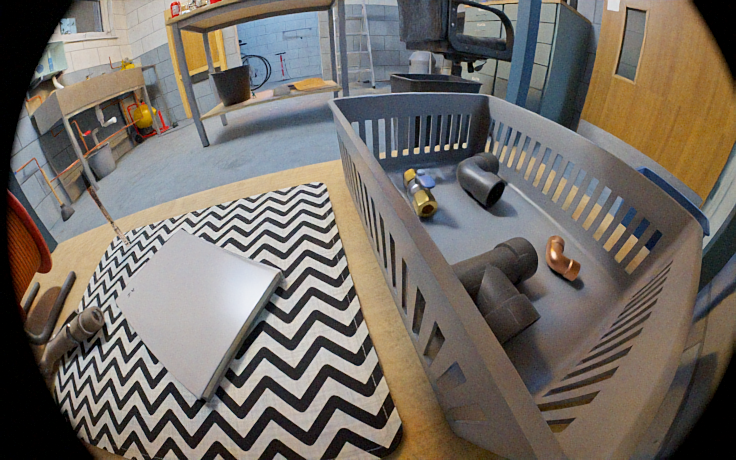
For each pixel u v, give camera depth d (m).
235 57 2.105
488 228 0.289
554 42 0.839
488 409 0.061
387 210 0.138
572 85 1.058
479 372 0.065
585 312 0.179
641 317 0.089
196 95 2.168
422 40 0.920
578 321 0.173
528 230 0.284
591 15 0.738
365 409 0.135
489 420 0.061
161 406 0.101
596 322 0.167
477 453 0.104
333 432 0.119
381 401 0.140
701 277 0.117
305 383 0.148
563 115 1.204
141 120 1.618
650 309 0.084
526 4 0.303
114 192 0.837
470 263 0.192
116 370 0.105
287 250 0.261
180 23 0.673
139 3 0.991
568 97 1.114
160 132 1.813
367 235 0.271
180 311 0.168
